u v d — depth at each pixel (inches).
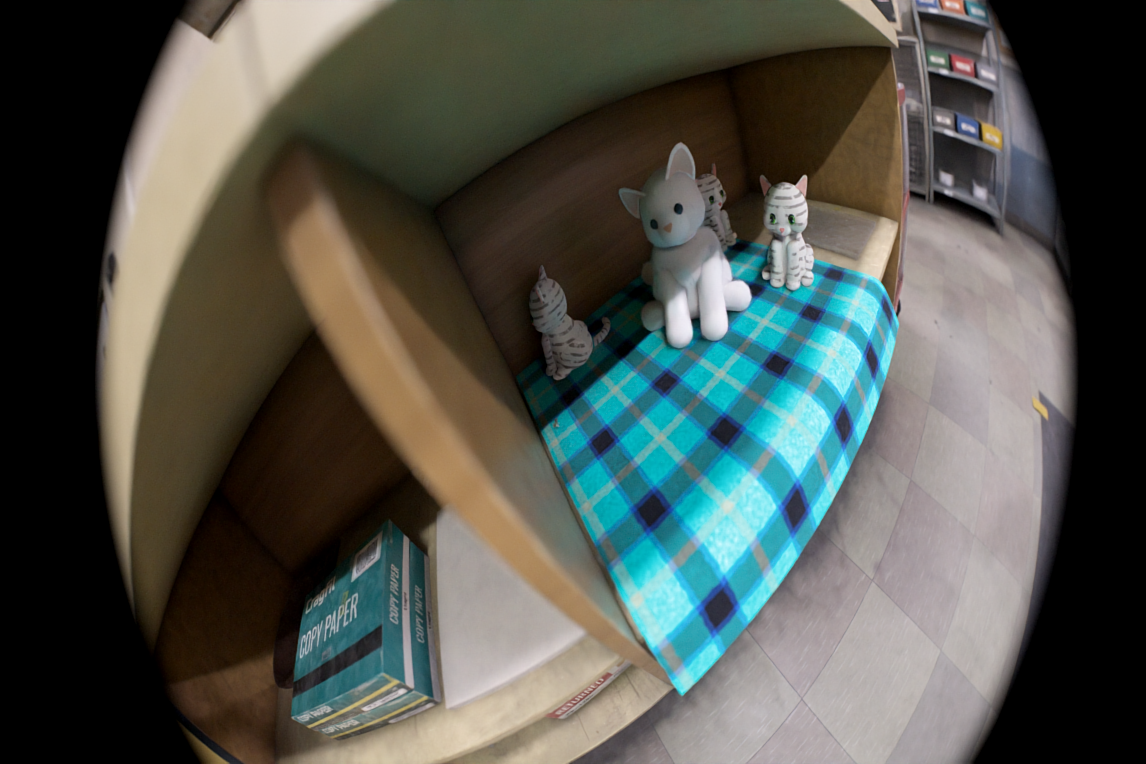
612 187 26.14
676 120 26.65
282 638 11.85
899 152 13.33
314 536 21.11
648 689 18.43
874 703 9.19
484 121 7.41
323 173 2.18
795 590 20.95
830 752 9.18
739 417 14.13
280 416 17.04
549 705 8.82
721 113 28.73
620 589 11.13
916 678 7.19
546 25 3.61
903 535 16.17
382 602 10.39
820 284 17.14
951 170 31.72
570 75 7.68
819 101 19.04
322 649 8.91
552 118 15.16
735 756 13.80
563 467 17.42
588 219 26.13
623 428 17.43
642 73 13.25
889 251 15.39
